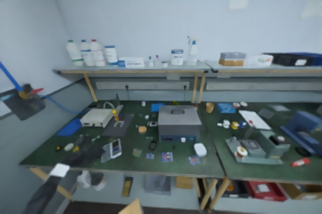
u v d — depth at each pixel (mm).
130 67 793
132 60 776
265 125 845
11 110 614
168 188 950
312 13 786
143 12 846
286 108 1035
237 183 943
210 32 886
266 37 880
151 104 1151
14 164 629
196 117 682
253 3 779
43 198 271
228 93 1161
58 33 877
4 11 589
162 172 566
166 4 812
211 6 802
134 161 620
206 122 890
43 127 773
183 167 585
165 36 921
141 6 828
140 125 876
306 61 679
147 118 950
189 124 635
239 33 877
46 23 791
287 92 1113
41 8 760
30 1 700
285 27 839
